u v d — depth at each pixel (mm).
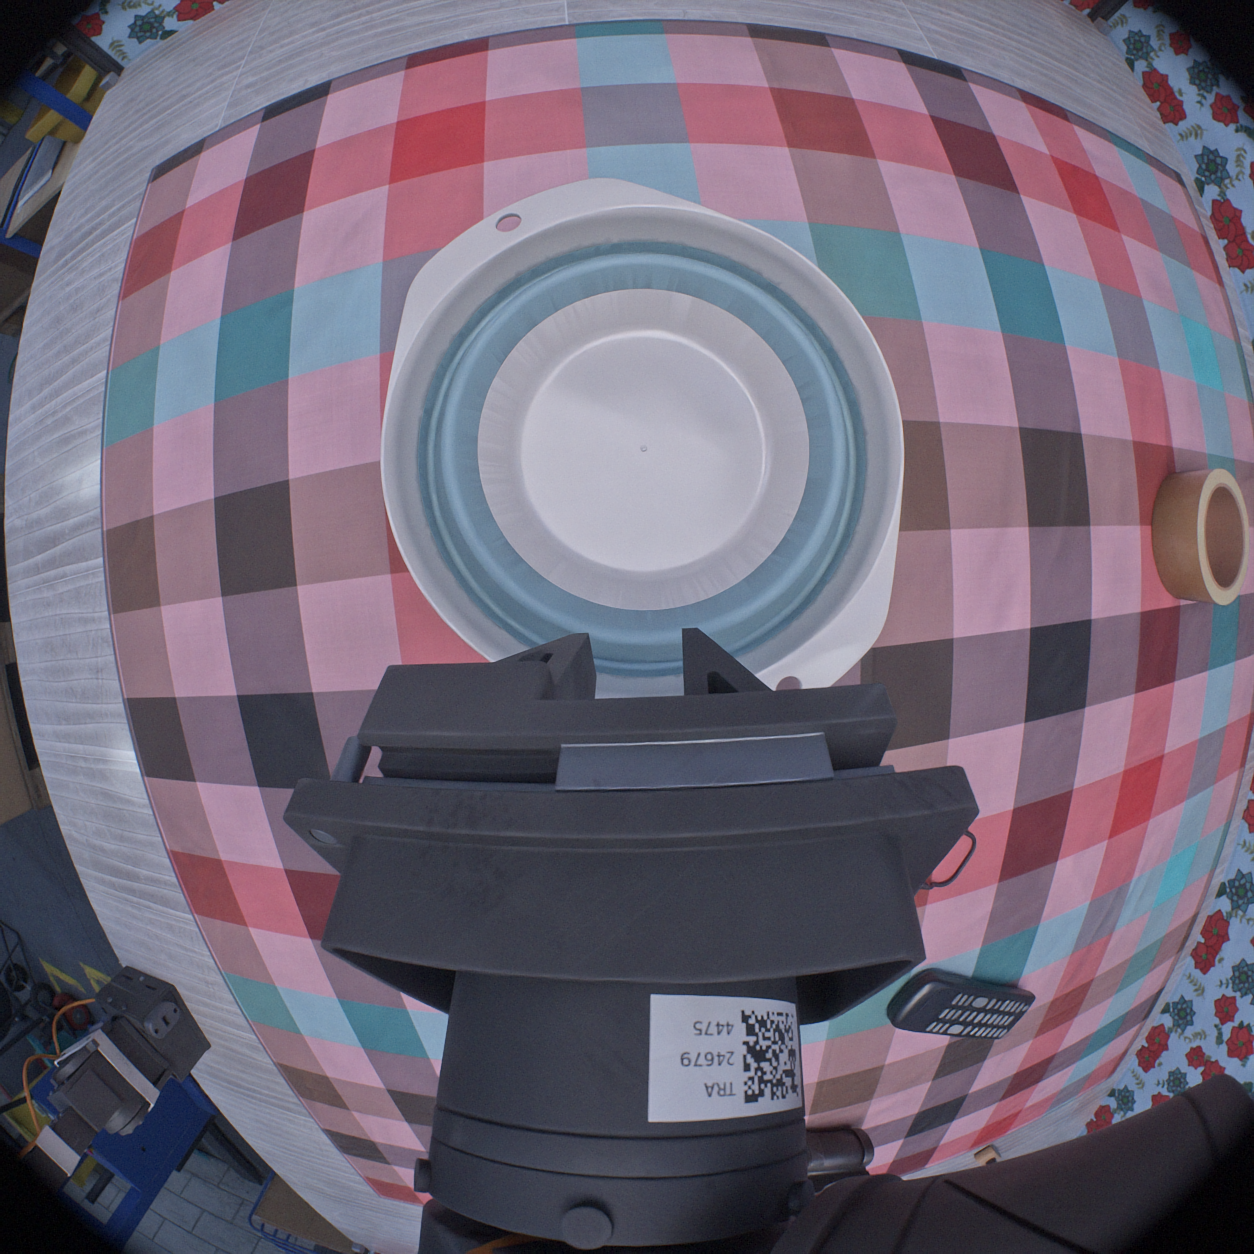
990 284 261
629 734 79
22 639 294
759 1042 54
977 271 260
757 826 65
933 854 71
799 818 65
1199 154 194
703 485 276
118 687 298
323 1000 326
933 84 237
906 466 277
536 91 247
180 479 279
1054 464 275
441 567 263
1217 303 248
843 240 260
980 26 220
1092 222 248
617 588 274
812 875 62
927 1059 335
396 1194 377
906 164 251
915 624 288
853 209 257
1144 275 251
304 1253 775
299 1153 373
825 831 64
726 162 255
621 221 231
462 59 241
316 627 290
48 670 297
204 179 248
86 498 280
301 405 274
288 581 287
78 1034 1249
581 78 245
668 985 57
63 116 287
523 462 275
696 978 54
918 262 261
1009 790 301
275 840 308
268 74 235
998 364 268
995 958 320
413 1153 357
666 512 278
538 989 57
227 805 305
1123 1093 345
